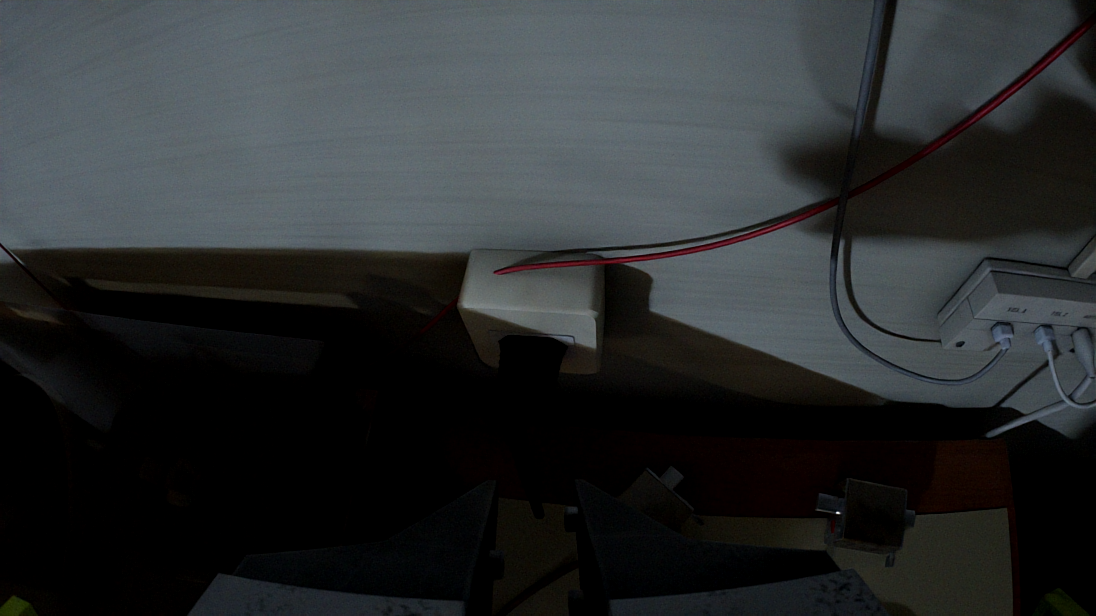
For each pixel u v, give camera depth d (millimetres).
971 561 286
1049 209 174
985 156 164
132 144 226
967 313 227
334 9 159
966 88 142
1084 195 160
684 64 165
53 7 145
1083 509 426
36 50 165
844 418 411
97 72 182
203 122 211
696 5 145
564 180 223
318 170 235
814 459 352
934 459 335
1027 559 419
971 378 234
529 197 236
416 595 66
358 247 288
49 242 336
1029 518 444
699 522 328
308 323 386
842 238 225
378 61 179
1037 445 439
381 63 180
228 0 155
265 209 266
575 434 386
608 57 168
